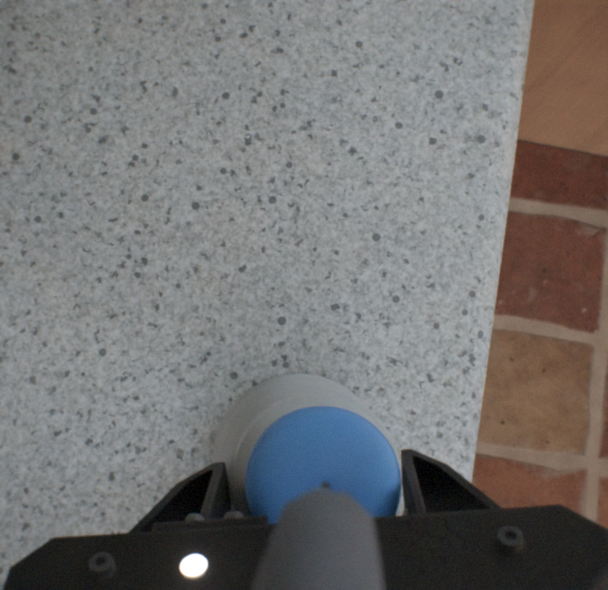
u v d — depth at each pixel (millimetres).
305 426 219
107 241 332
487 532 167
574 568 158
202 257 334
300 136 342
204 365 328
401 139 344
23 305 328
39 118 337
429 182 342
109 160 337
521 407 1238
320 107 344
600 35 821
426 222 340
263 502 216
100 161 336
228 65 344
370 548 50
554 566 159
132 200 335
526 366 1247
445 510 232
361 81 346
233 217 336
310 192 339
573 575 157
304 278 335
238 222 336
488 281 340
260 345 330
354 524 53
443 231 340
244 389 328
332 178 340
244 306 332
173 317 330
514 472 1226
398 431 329
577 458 1234
